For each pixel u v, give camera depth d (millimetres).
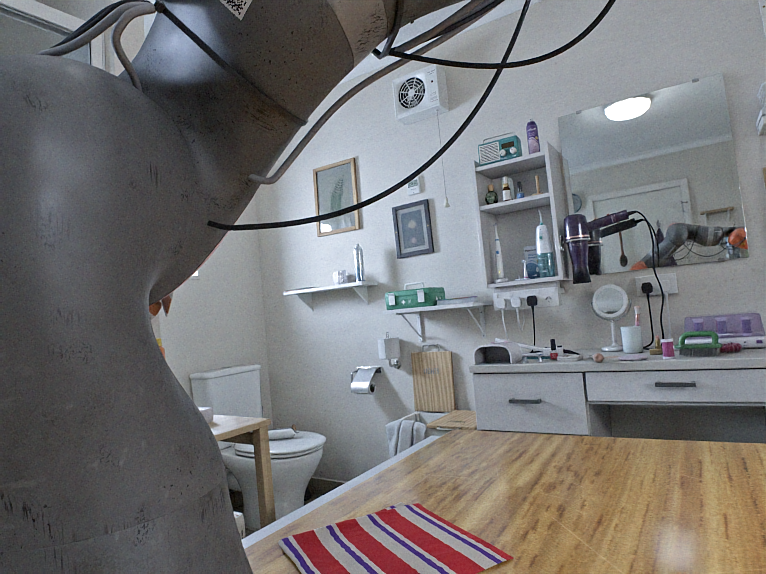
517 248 2184
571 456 828
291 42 295
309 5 284
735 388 1397
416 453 935
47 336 233
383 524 620
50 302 233
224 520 318
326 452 2810
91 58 1378
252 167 355
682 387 1472
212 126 336
